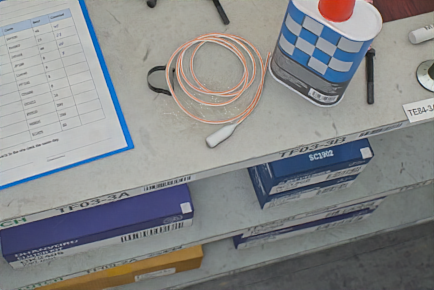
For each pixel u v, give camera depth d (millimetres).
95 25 904
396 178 1165
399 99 850
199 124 834
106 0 923
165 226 1089
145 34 897
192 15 911
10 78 860
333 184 1114
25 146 815
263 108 844
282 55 814
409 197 1509
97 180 800
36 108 840
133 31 899
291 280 1510
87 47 882
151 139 825
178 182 820
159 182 803
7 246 1021
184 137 826
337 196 1150
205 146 820
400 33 897
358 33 706
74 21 901
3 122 831
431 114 838
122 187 795
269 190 1059
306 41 758
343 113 841
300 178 1037
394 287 1502
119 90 857
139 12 913
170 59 868
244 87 850
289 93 854
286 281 1509
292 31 762
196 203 1144
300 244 1459
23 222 801
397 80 863
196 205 1143
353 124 834
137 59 878
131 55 881
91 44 884
